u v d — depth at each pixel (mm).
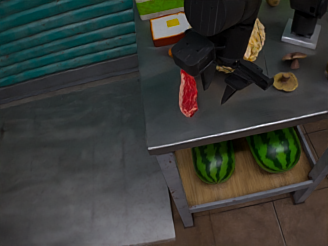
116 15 1368
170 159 622
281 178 986
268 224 1119
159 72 676
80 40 1457
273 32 695
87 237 1212
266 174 1007
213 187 1016
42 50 1470
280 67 620
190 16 313
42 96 1679
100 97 1594
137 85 1594
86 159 1411
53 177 1389
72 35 1430
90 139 1466
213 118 571
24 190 1377
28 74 1596
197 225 1173
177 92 628
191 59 336
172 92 631
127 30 1449
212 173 924
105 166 1375
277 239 1076
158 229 1185
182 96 606
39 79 1636
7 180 1422
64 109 1595
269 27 709
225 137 555
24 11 1270
